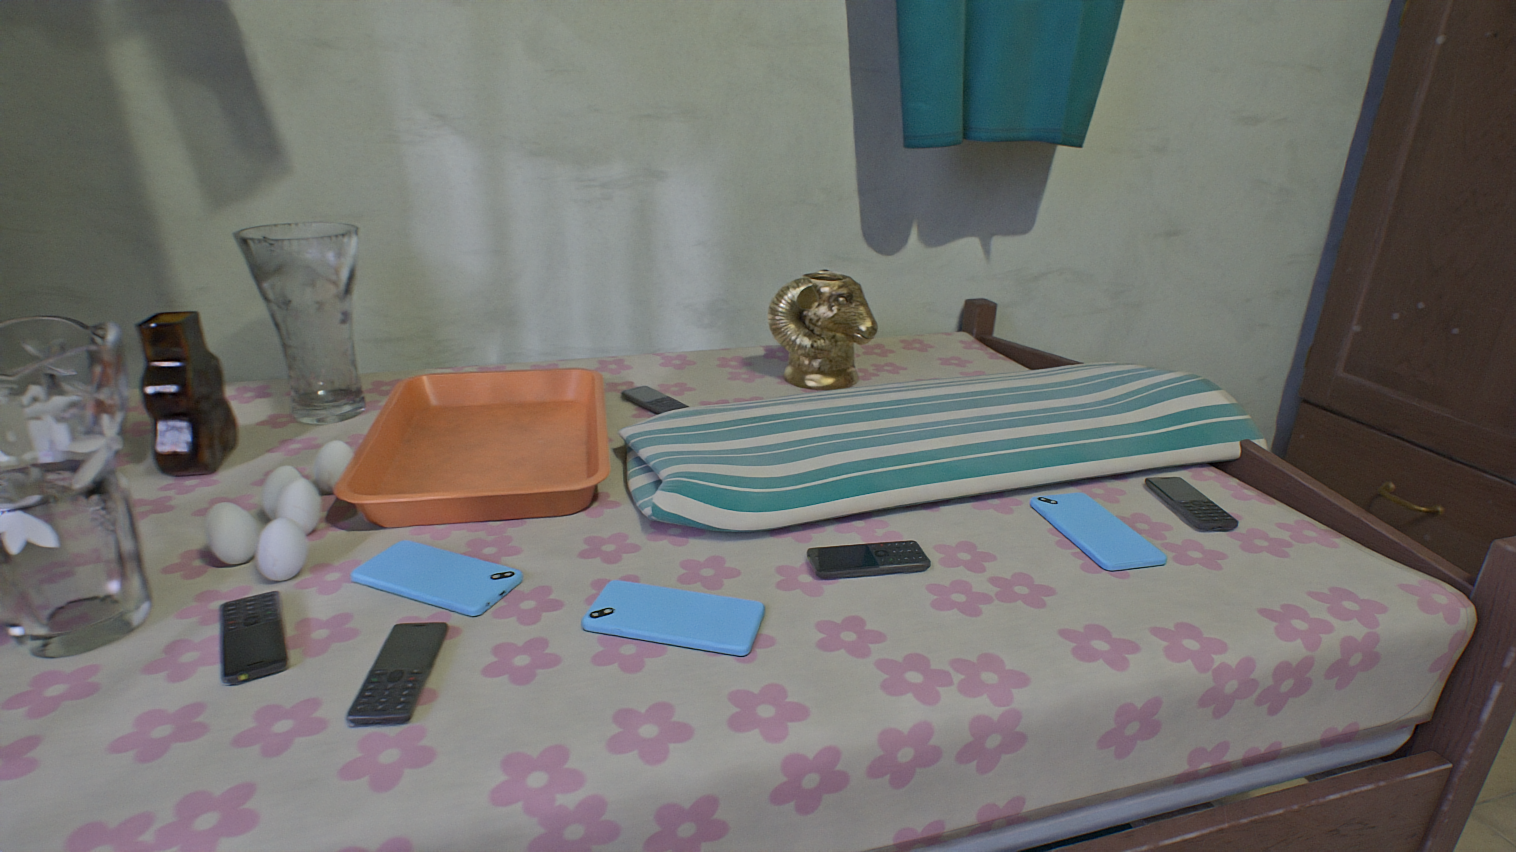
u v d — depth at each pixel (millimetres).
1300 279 1867
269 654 662
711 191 1427
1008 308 1679
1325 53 1671
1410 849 864
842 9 1379
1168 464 1017
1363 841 830
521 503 882
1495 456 1510
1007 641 710
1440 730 836
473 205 1329
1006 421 1059
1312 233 1829
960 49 1256
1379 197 1665
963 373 1380
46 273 1202
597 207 1384
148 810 530
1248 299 1846
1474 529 1554
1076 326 1742
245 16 1158
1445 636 770
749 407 1110
